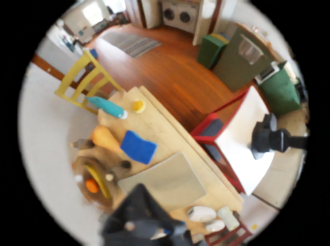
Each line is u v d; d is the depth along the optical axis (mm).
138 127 251
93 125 647
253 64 426
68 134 312
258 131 233
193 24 1058
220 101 991
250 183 196
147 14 1018
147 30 1511
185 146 231
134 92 274
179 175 214
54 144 176
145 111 258
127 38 1487
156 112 255
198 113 986
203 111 985
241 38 322
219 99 997
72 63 755
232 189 202
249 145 238
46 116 163
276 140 120
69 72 219
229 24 606
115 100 602
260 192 354
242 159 232
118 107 204
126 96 274
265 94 862
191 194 197
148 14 1026
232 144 250
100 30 2214
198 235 125
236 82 823
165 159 229
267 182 353
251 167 215
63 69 648
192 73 1096
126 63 1243
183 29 1373
